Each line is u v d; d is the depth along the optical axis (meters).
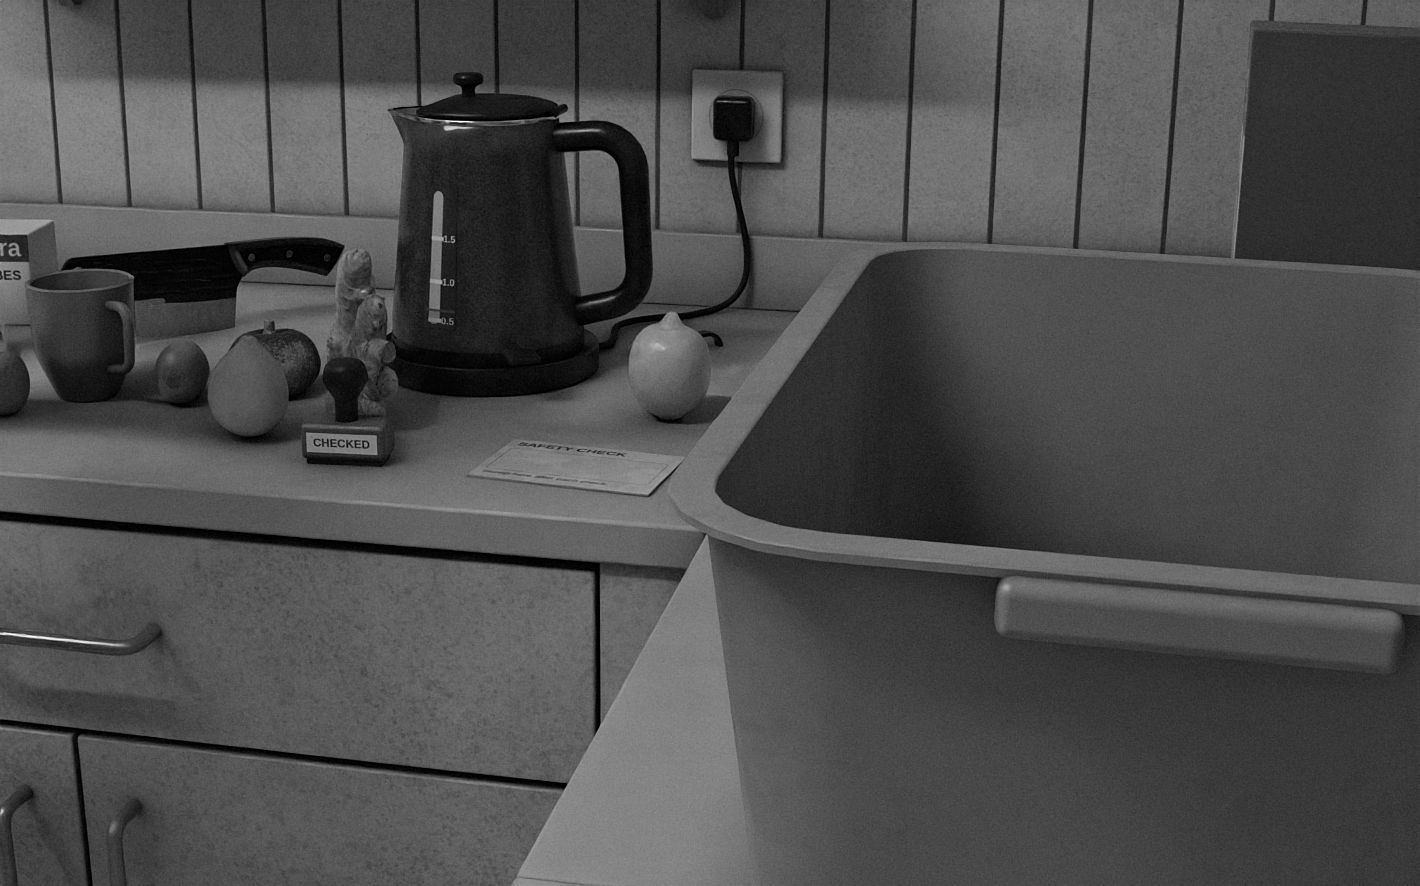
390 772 1.284
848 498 0.909
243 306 1.749
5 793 1.357
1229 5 1.599
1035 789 0.607
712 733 0.901
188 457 1.308
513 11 1.730
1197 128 1.633
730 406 0.729
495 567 1.222
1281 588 0.549
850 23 1.670
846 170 1.708
